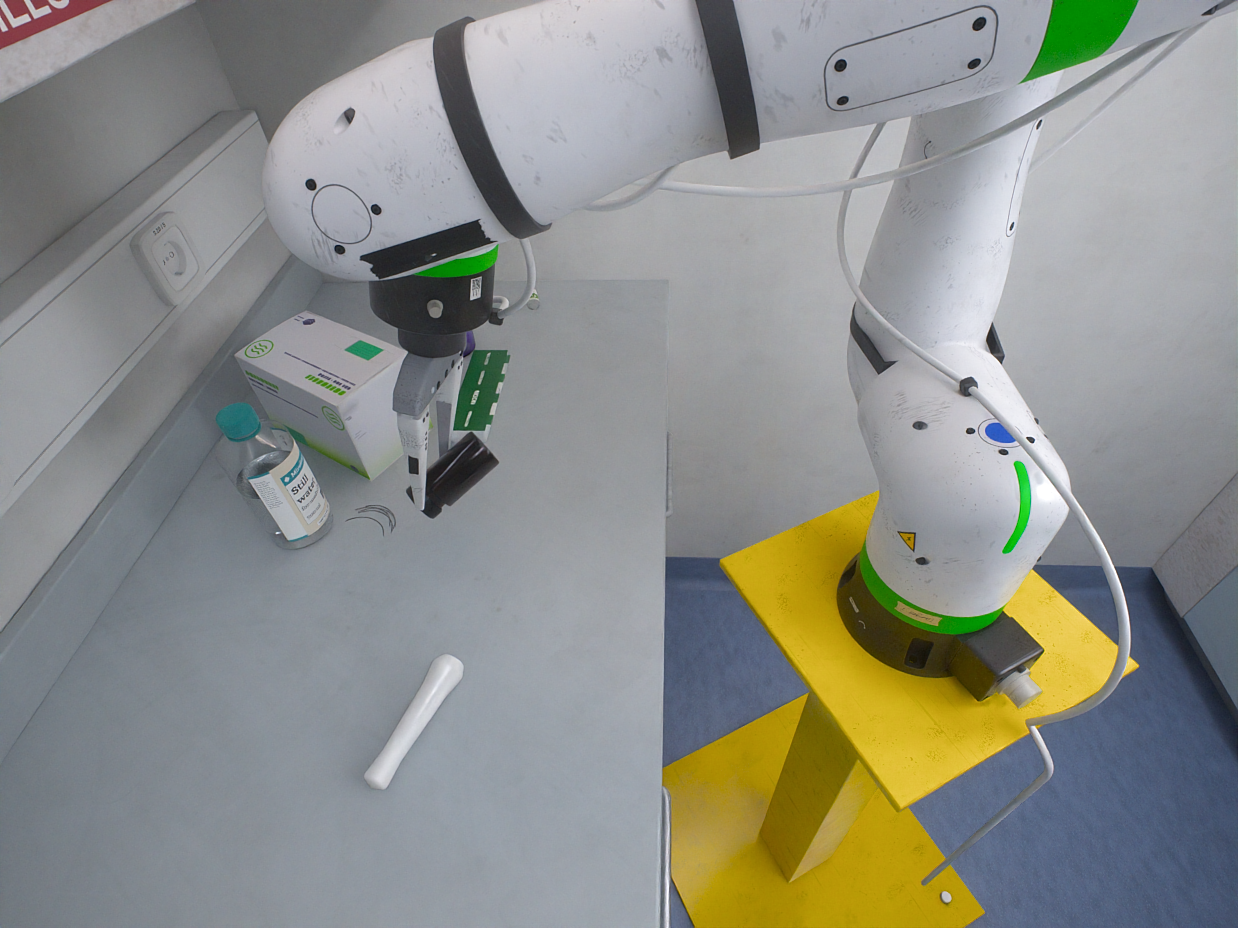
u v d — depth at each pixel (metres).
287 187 0.341
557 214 0.364
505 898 0.531
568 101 0.313
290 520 0.743
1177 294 1.114
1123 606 0.451
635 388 0.952
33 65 0.310
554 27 0.310
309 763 0.611
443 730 0.626
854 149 0.980
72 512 0.720
